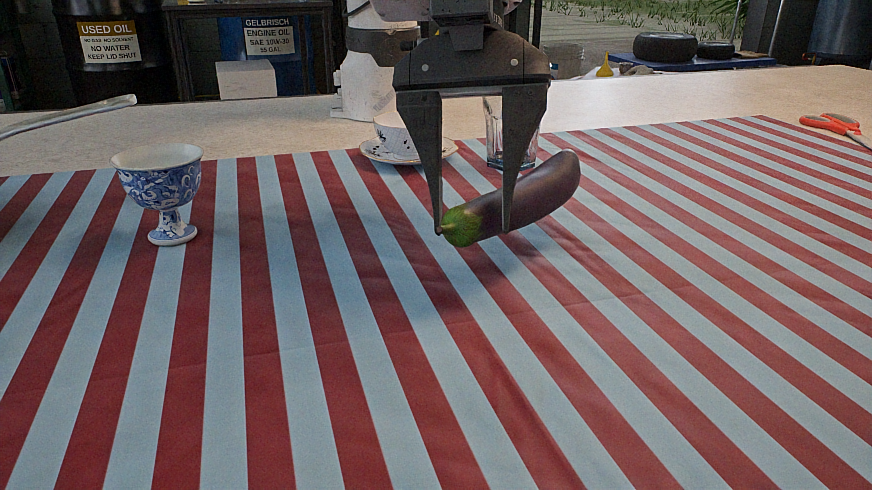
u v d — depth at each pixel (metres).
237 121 1.020
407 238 0.610
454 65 0.502
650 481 0.333
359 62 0.996
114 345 0.446
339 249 0.588
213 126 0.991
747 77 1.363
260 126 0.992
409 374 0.416
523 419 0.377
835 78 1.352
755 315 0.483
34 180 0.760
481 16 0.438
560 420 0.376
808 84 1.294
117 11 3.353
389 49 0.974
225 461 0.346
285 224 0.641
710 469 0.341
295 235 0.616
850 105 1.123
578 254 0.579
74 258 0.571
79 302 0.500
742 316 0.482
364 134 0.950
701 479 0.335
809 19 5.538
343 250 0.586
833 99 1.167
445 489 0.328
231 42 3.696
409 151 0.801
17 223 0.642
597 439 0.362
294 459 0.347
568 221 0.648
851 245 0.597
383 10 0.547
